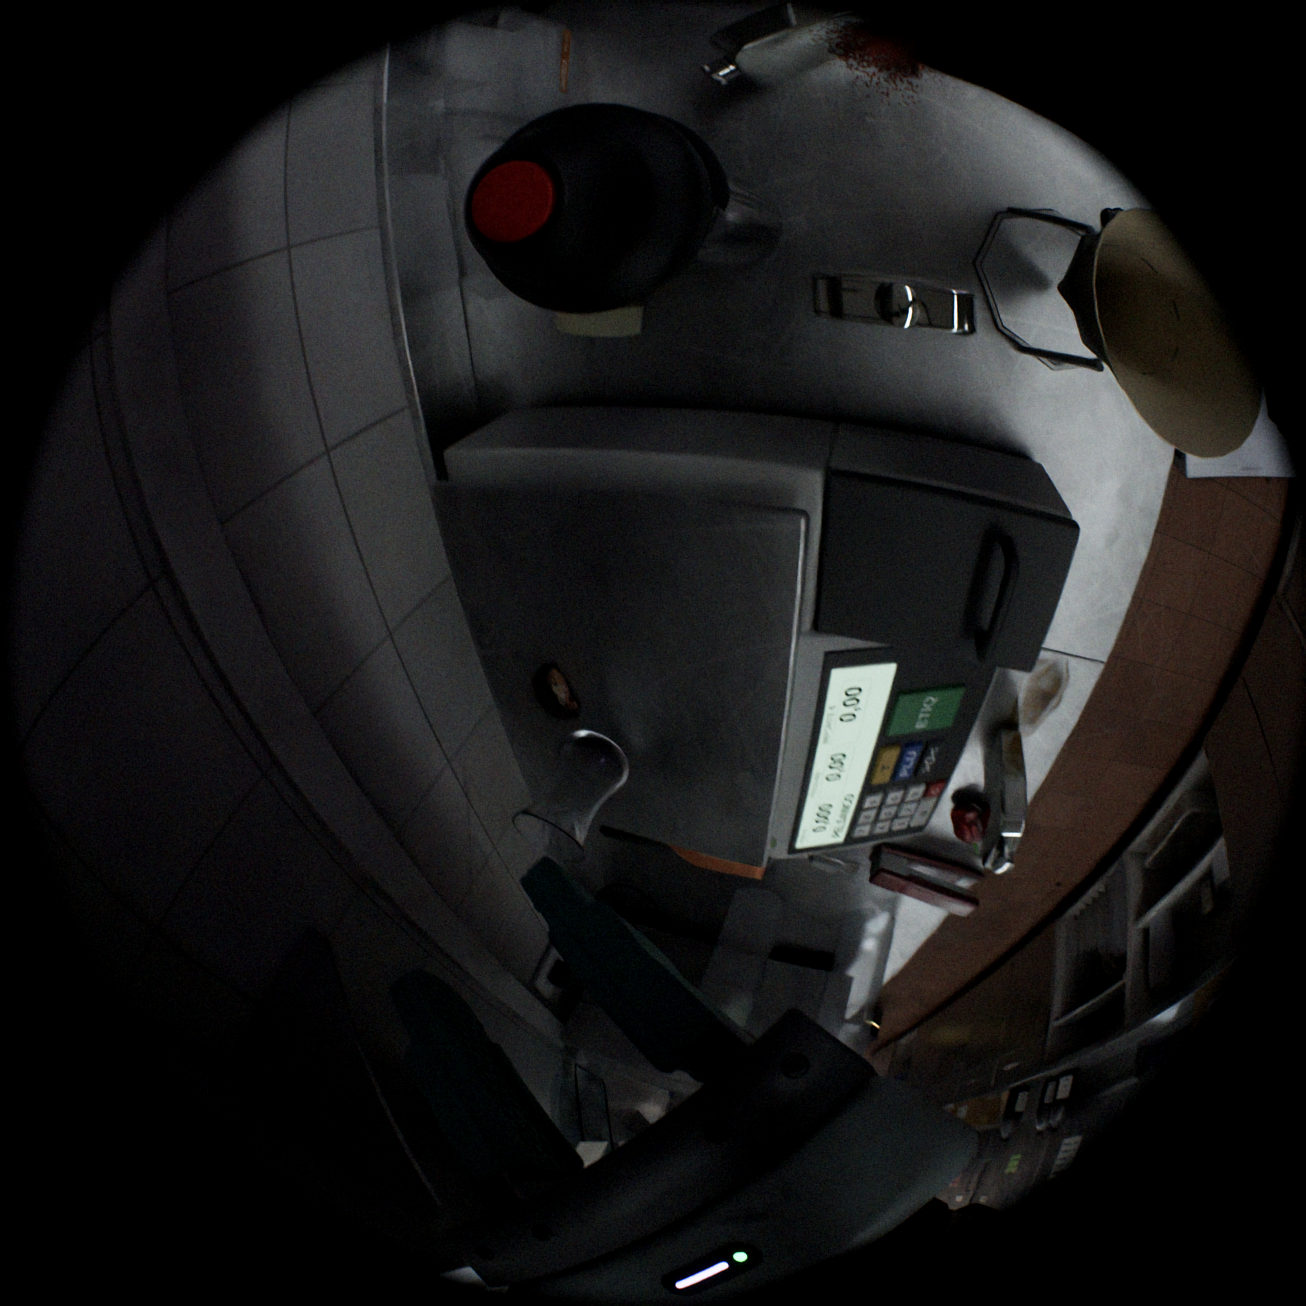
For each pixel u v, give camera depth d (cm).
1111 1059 96.9
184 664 22.7
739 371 33.7
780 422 32.3
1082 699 37.5
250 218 16.8
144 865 19.1
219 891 24.9
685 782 42.2
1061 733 40.3
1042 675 38.0
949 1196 131.0
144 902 18.5
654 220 12.7
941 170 19.4
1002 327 24.3
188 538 20.2
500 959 62.8
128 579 18.1
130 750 18.9
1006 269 22.1
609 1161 6.5
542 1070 80.4
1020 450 29.1
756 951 89.9
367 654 37.9
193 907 22.5
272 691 27.6
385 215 25.7
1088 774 143.5
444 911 47.2
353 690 37.0
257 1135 13.0
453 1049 10.3
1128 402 22.9
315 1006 27.6
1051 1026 139.4
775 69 16.5
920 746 38.6
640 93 21.5
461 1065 9.9
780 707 33.9
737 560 28.7
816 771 40.0
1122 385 11.1
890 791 42.2
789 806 43.3
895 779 41.0
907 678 34.6
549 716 43.3
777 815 44.6
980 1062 183.3
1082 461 27.2
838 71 16.5
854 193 22.9
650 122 10.8
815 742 38.0
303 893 32.7
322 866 34.7
